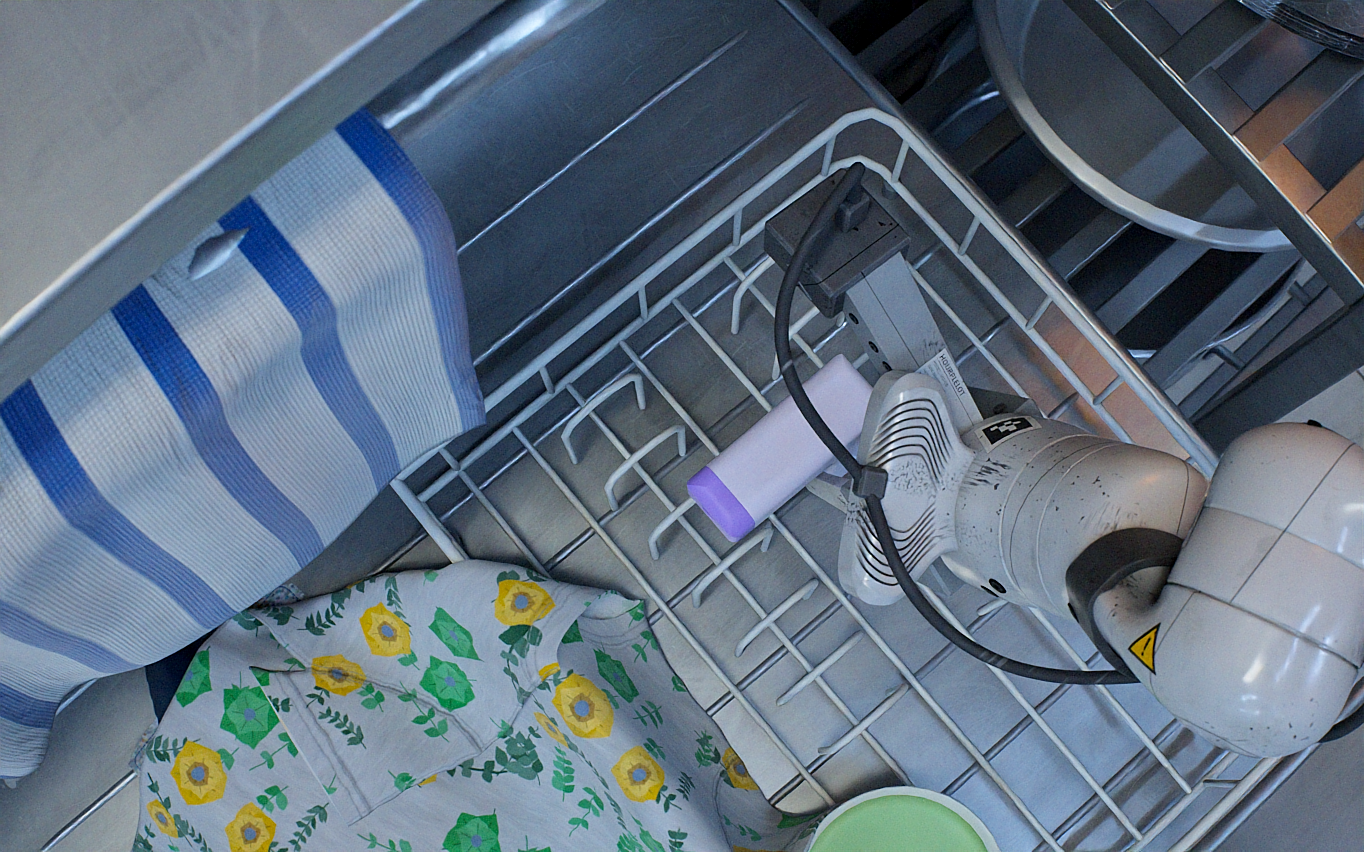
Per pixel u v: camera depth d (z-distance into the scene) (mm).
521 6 359
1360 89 1172
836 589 843
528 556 848
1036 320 855
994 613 857
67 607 396
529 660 757
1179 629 437
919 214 892
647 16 940
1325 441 432
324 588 862
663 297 881
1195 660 430
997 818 832
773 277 901
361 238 359
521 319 895
